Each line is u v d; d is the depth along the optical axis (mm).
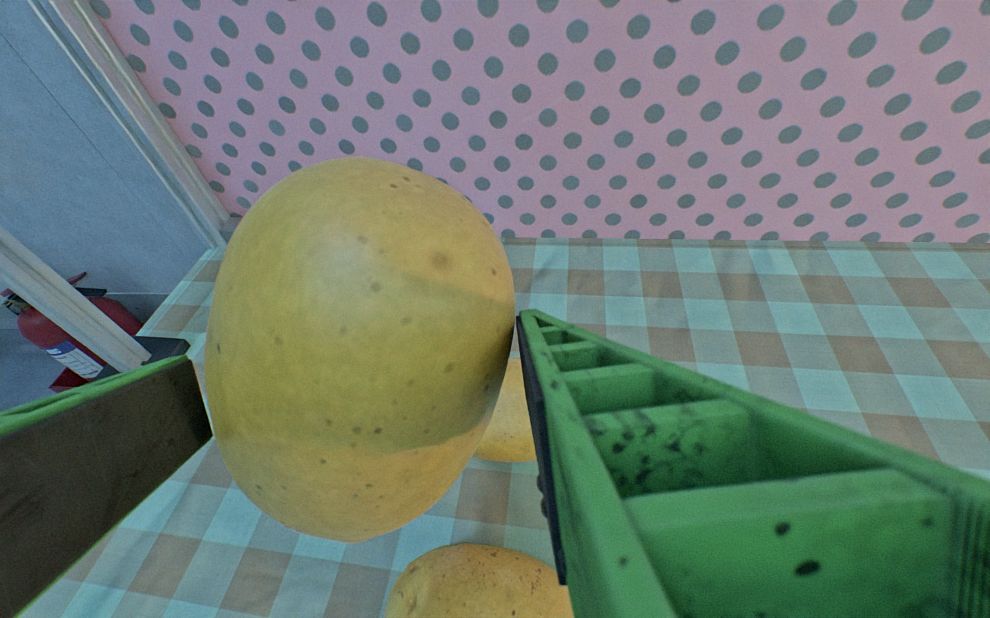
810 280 380
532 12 308
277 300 68
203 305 446
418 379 70
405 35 332
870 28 286
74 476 71
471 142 389
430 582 210
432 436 77
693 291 387
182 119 417
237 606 263
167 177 443
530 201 427
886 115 323
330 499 82
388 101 372
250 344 71
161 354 391
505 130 376
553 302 396
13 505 62
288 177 82
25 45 828
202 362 395
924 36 285
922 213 375
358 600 258
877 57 297
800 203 385
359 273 67
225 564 279
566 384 50
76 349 1363
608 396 51
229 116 406
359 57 349
